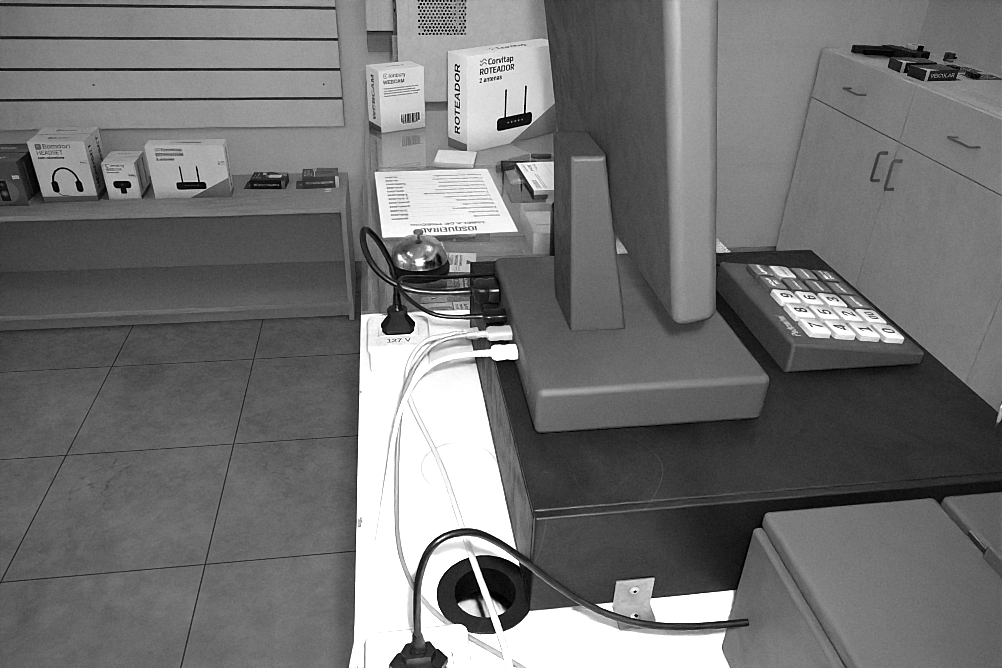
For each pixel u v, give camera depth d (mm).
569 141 611
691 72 410
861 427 631
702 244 466
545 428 599
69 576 1781
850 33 2913
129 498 2004
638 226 535
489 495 692
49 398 2362
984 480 580
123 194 2592
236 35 2588
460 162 1451
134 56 2575
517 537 618
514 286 727
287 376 2503
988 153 2133
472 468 723
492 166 2176
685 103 419
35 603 1714
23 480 2049
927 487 573
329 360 2592
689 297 484
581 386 589
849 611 423
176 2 2511
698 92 416
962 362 2270
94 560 1824
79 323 2718
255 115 2730
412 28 1721
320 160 2865
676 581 586
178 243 2939
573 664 547
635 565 570
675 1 391
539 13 1756
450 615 578
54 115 2633
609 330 662
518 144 2946
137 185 2583
